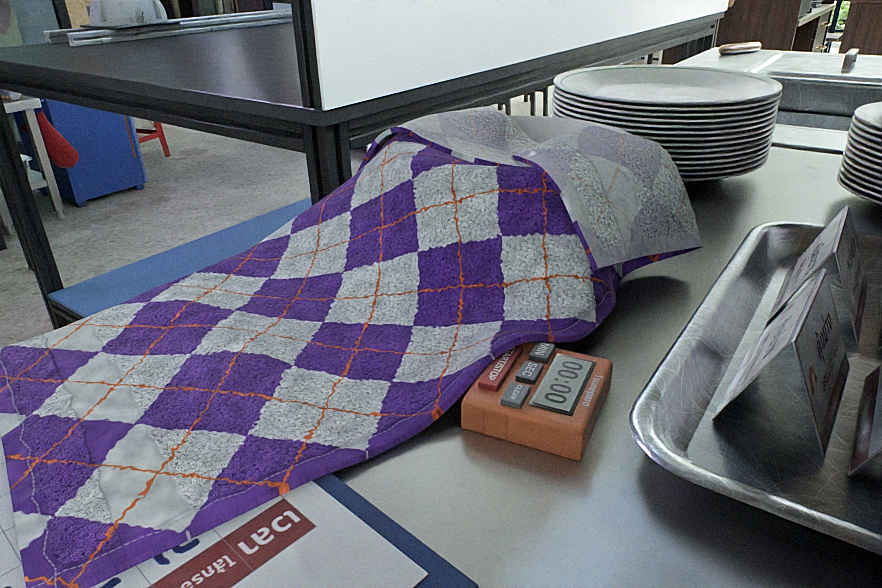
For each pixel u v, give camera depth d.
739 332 0.404
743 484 0.264
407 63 0.985
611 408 0.342
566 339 0.374
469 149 0.521
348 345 0.395
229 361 0.362
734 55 1.479
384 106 0.978
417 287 0.432
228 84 1.084
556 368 0.340
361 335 0.405
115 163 3.315
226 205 3.217
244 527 0.269
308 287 0.463
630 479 0.295
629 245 0.432
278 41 1.650
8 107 2.765
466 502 0.285
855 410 0.335
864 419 0.317
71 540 0.260
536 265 0.411
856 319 0.394
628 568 0.253
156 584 0.245
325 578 0.246
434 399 0.337
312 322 0.421
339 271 0.468
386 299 0.433
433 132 0.535
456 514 0.279
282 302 0.447
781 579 0.247
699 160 0.666
